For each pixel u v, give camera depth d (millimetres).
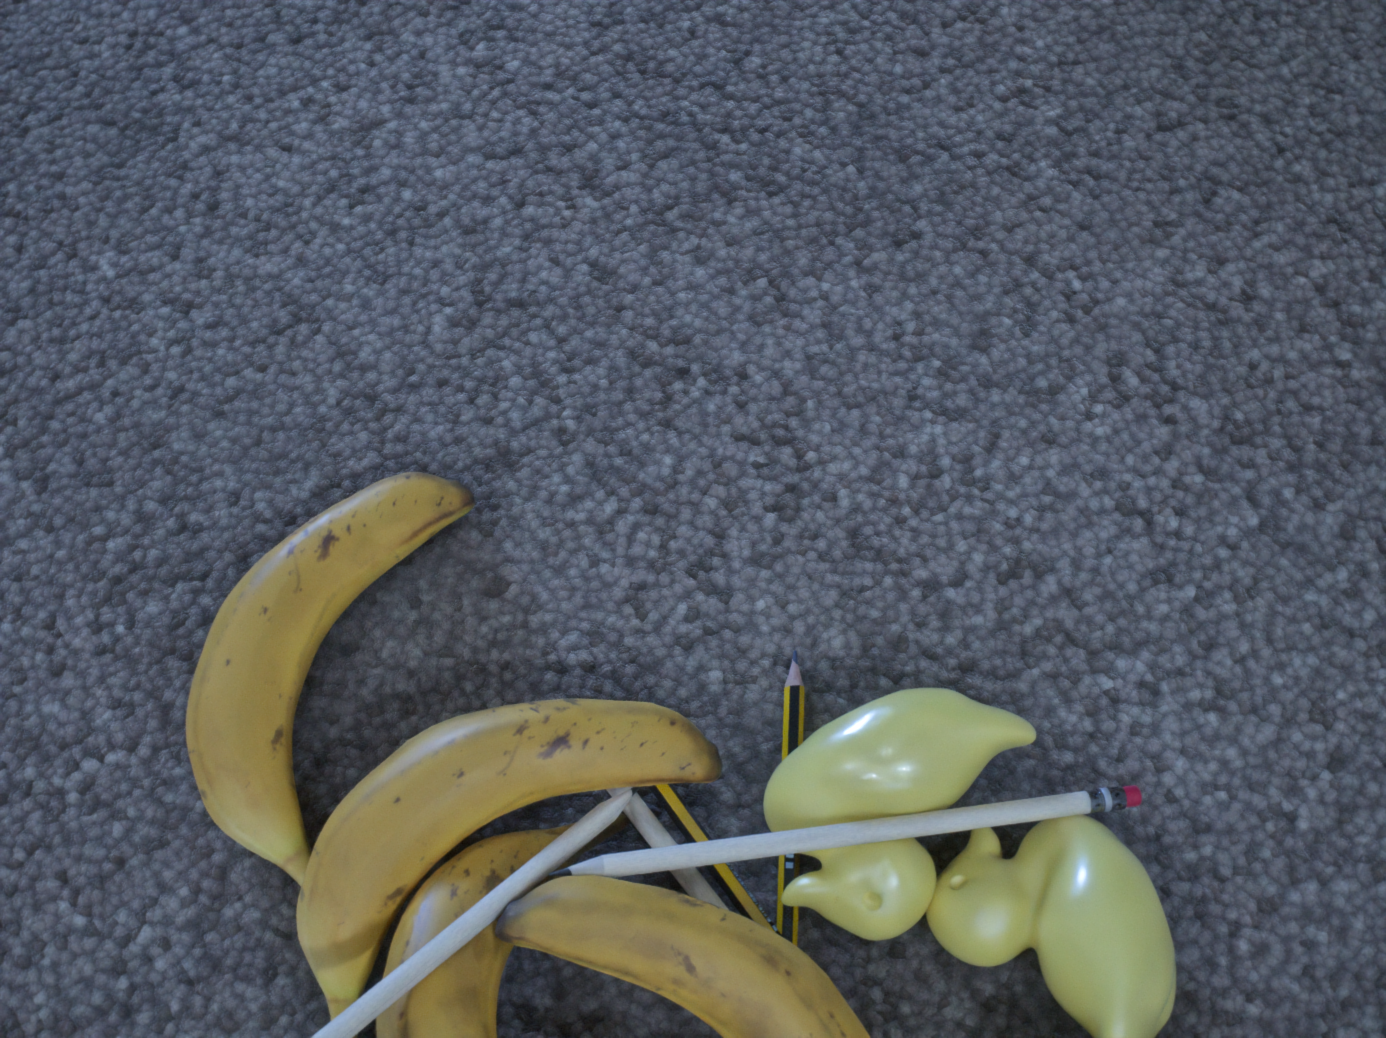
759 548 667
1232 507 671
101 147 730
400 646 655
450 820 588
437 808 586
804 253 710
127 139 731
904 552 666
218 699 615
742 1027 560
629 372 693
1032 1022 607
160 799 637
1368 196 716
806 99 734
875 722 596
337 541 640
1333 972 612
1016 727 602
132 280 709
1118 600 659
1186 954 614
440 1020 549
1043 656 652
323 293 706
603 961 562
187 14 752
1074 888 579
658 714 604
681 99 735
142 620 660
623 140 729
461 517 673
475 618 659
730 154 726
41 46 747
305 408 689
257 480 679
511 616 659
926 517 671
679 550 667
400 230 715
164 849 630
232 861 629
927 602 659
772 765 639
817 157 725
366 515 645
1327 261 706
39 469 681
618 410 687
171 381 693
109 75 742
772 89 736
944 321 699
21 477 680
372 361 695
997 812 600
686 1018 609
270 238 715
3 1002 613
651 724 601
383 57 744
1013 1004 609
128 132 732
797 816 601
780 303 702
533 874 580
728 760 639
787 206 717
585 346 697
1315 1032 605
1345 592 659
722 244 712
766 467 678
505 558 667
